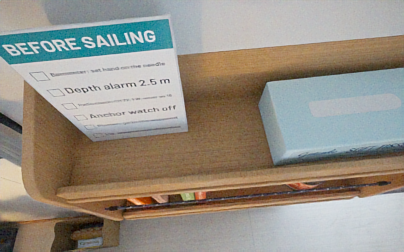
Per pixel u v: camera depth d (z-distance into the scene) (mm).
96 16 239
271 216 1473
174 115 317
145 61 221
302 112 305
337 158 335
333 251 1371
